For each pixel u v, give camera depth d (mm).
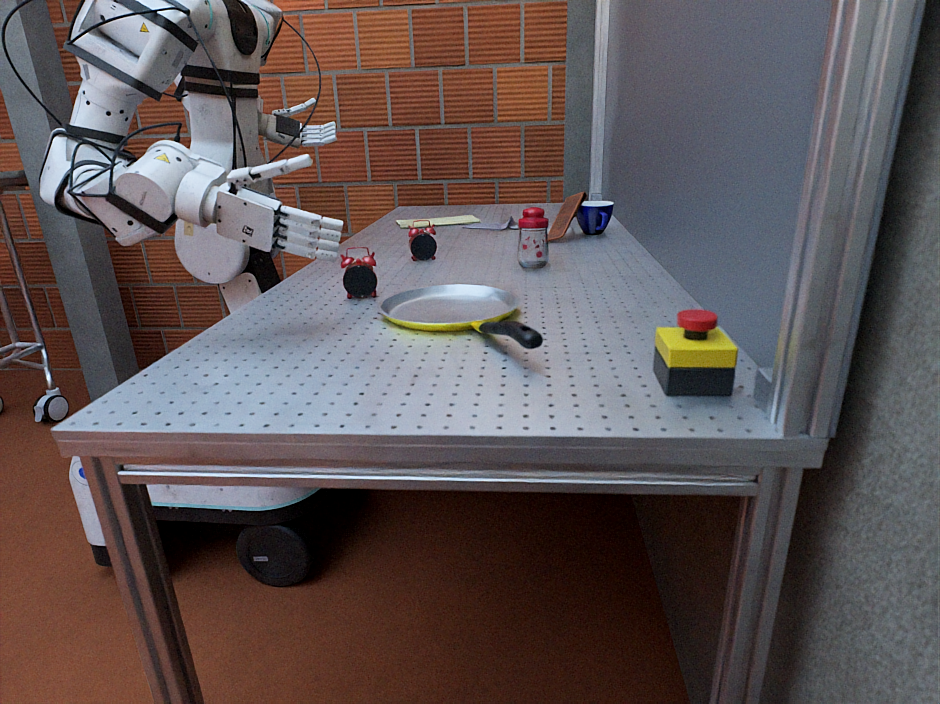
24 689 1184
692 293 962
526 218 1165
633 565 1460
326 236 859
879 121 437
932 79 449
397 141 2325
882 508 512
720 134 823
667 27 1130
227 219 841
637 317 875
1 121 2421
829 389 514
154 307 2663
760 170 683
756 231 695
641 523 1580
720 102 823
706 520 1011
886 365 506
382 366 725
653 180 1254
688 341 619
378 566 1485
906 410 480
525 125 2271
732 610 649
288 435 574
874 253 524
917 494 466
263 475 607
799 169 586
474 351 764
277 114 1481
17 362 2233
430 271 1199
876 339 521
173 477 616
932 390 449
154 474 617
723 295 811
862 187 454
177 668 728
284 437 575
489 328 775
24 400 2508
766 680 759
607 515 1649
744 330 733
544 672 1183
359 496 1772
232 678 1192
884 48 422
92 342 2352
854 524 556
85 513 1396
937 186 443
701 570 1040
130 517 641
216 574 1477
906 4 410
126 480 623
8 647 1283
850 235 468
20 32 1961
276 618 1336
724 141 807
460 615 1328
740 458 545
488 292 998
